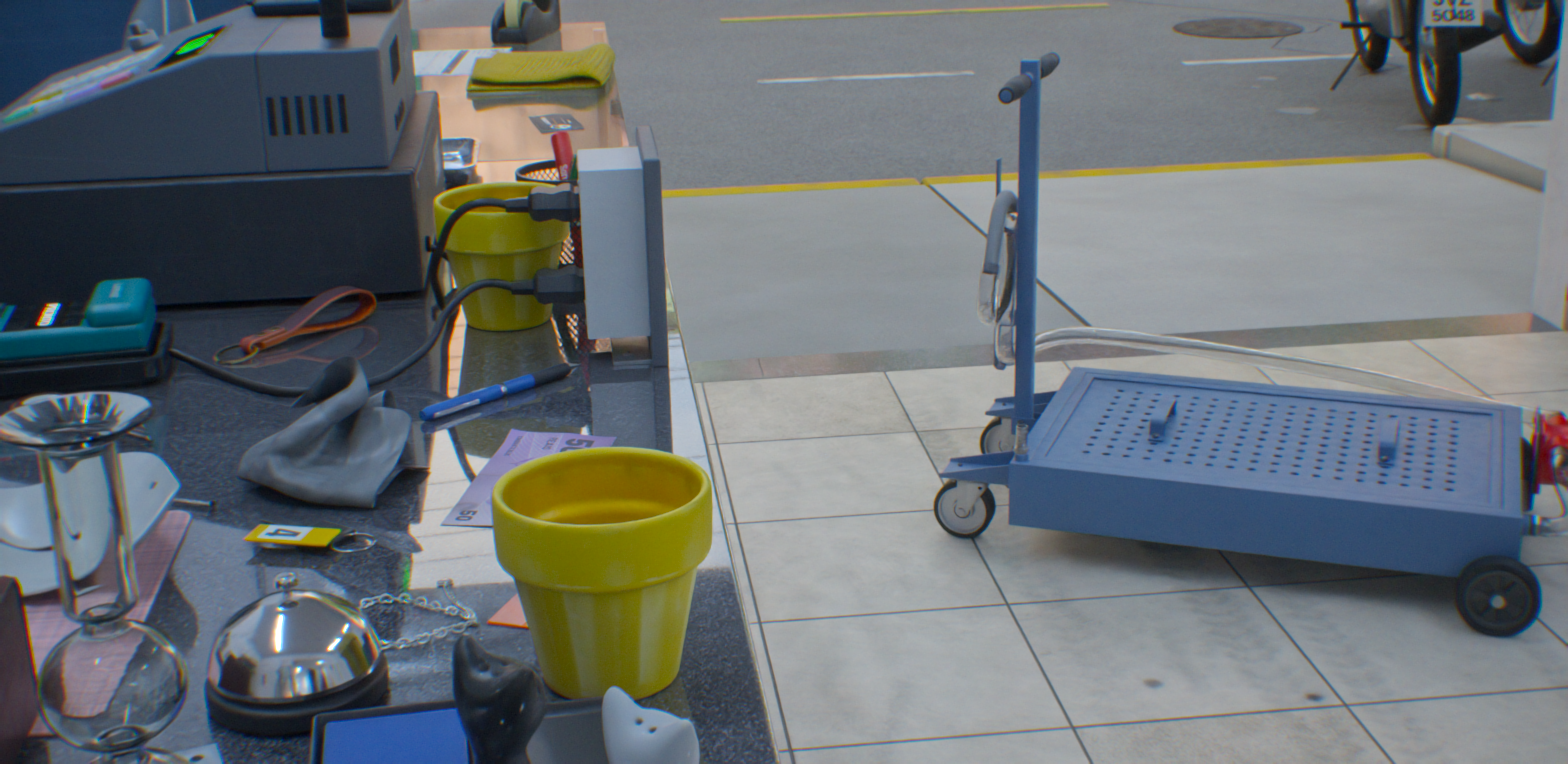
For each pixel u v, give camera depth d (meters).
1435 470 3.131
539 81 2.413
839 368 4.261
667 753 0.651
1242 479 3.100
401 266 1.530
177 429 1.262
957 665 2.907
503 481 0.900
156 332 1.406
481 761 0.704
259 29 1.591
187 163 1.496
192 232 1.501
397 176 1.507
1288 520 3.055
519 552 0.861
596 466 0.938
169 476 1.074
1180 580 3.175
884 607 3.103
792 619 3.069
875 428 3.893
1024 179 3.289
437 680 0.919
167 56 1.557
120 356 1.340
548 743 0.854
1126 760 2.631
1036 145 3.272
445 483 1.161
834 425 3.915
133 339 1.338
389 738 0.839
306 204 1.505
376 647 0.902
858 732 2.720
